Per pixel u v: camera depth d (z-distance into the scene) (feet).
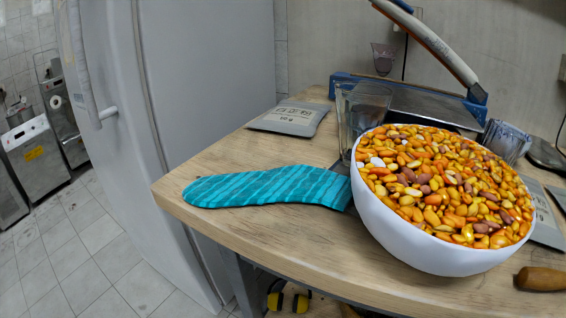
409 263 0.487
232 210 0.846
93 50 1.123
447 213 0.437
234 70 1.947
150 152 1.395
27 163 3.991
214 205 0.841
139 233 2.418
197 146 1.783
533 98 1.235
